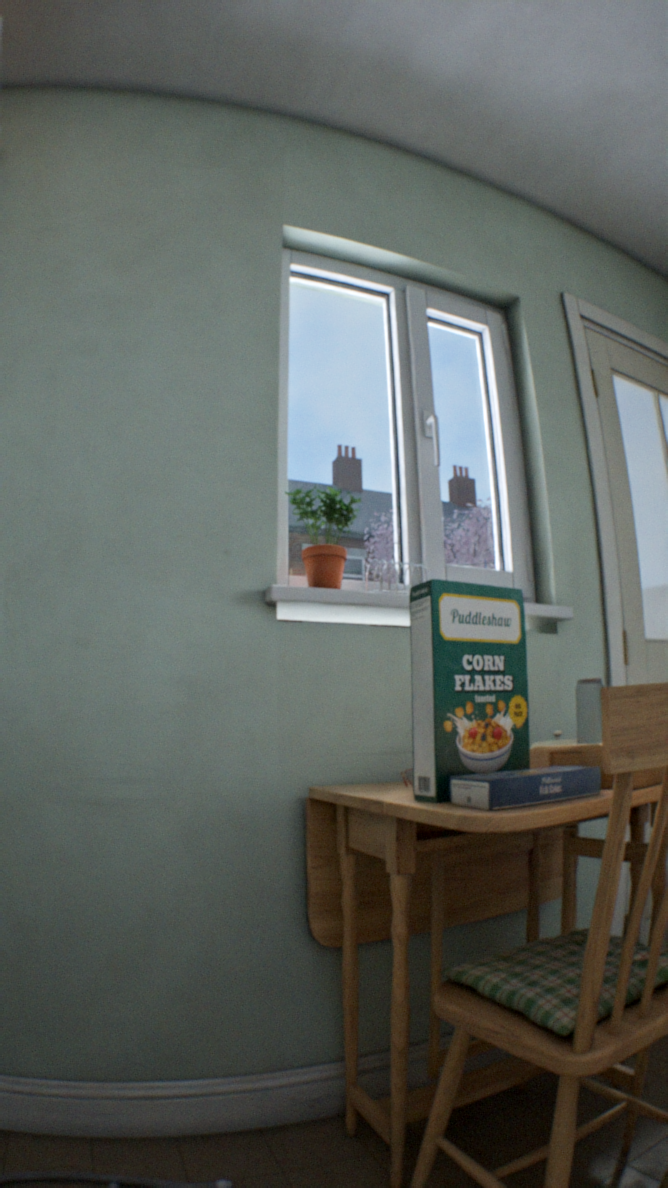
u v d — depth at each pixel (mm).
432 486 1676
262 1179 953
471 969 910
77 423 1295
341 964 1320
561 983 781
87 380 1316
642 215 1940
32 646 1194
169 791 1253
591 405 1869
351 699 1431
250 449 1435
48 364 1286
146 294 1398
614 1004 654
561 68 1380
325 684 1414
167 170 1471
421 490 1664
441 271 1765
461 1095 1088
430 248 1749
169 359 1396
